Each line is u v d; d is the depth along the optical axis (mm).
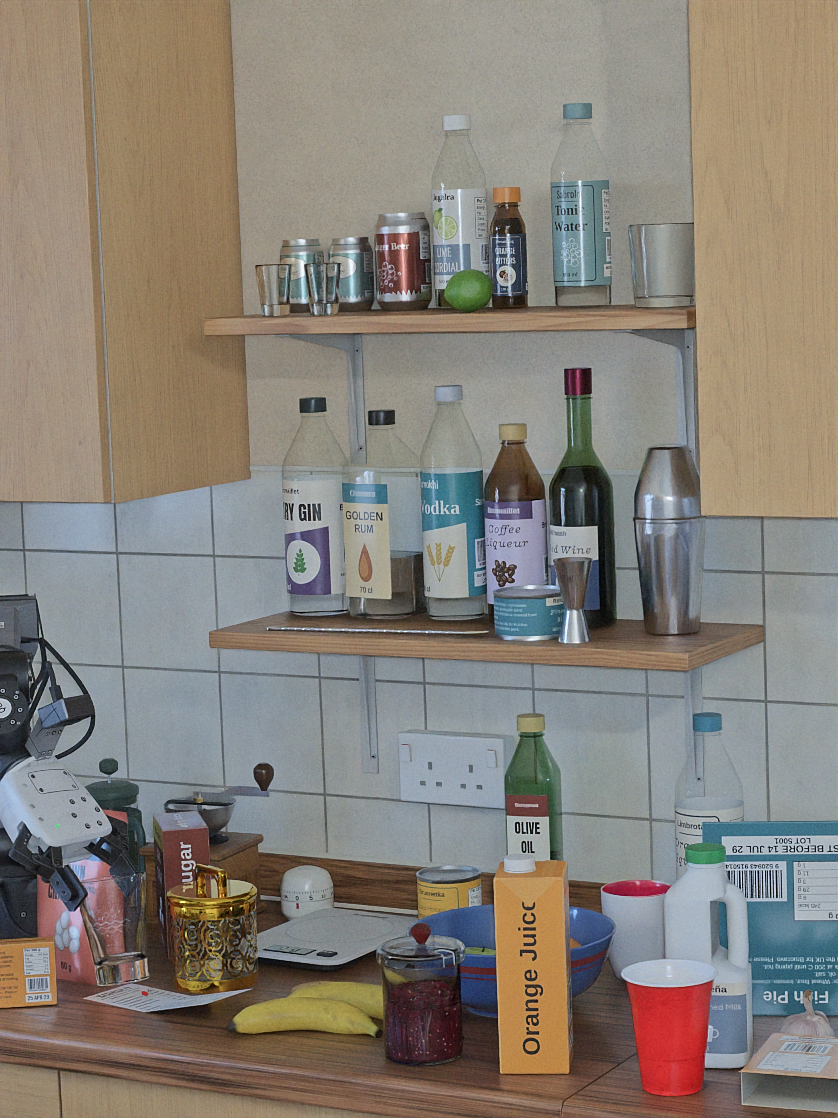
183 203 3434
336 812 3584
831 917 3013
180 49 3420
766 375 2891
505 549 3312
